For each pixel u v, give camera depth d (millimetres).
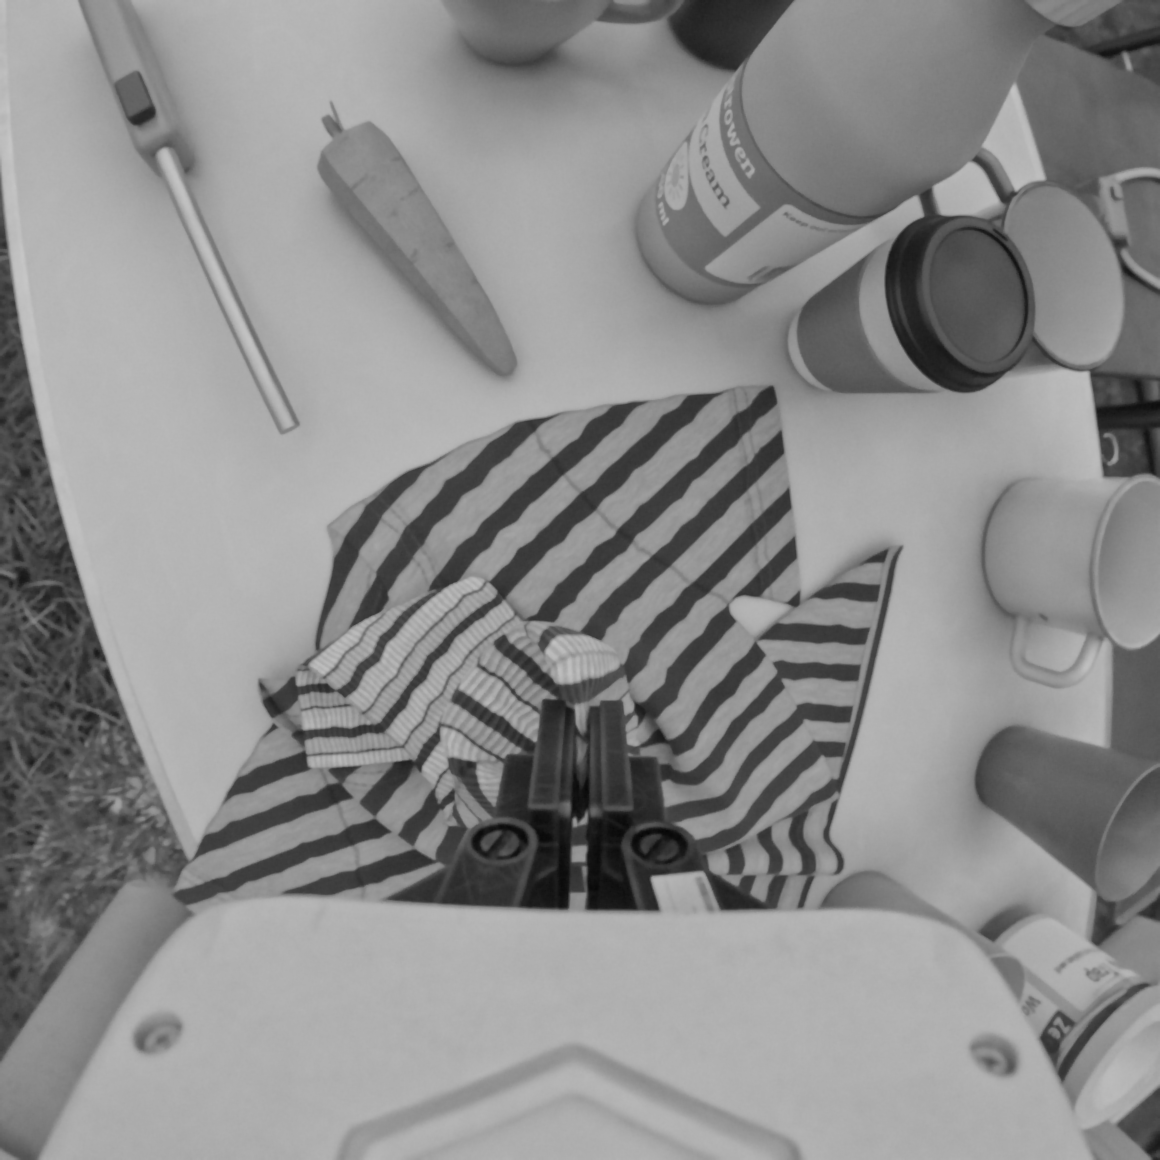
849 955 64
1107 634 266
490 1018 58
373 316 264
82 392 244
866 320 223
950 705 348
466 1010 58
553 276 274
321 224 253
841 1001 58
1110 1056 261
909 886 365
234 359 256
